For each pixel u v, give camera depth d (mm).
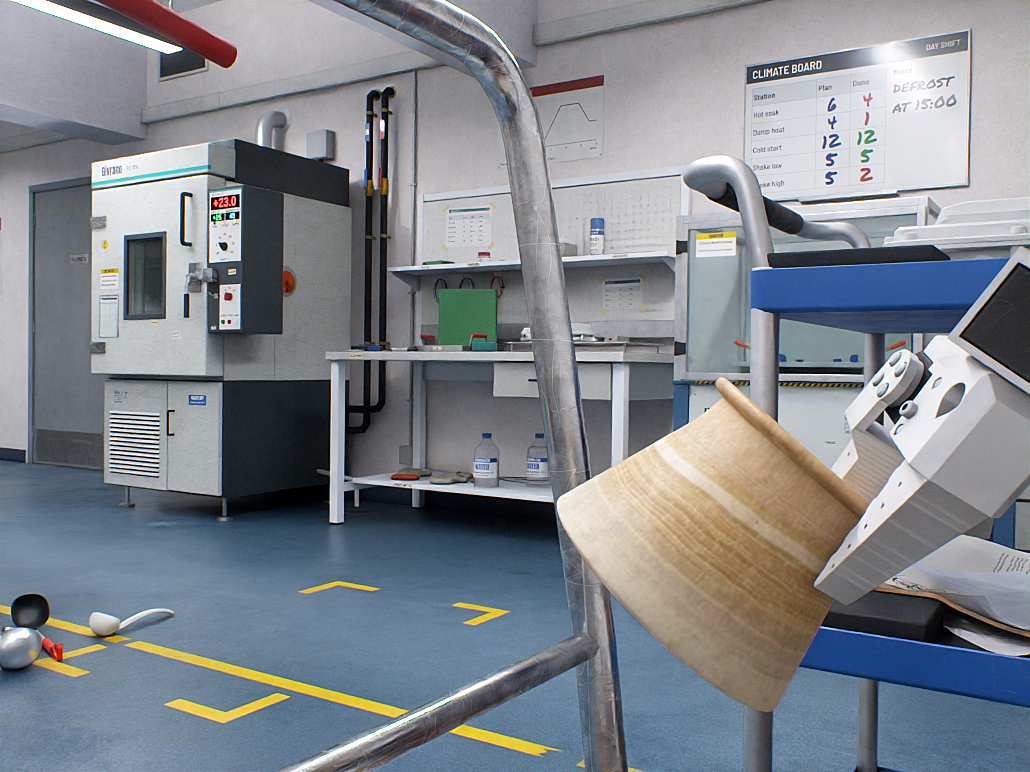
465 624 2881
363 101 5484
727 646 346
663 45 4485
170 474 4841
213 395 4663
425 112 5244
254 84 5894
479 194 4976
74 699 2197
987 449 301
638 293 4483
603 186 4580
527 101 637
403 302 5336
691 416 3564
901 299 856
